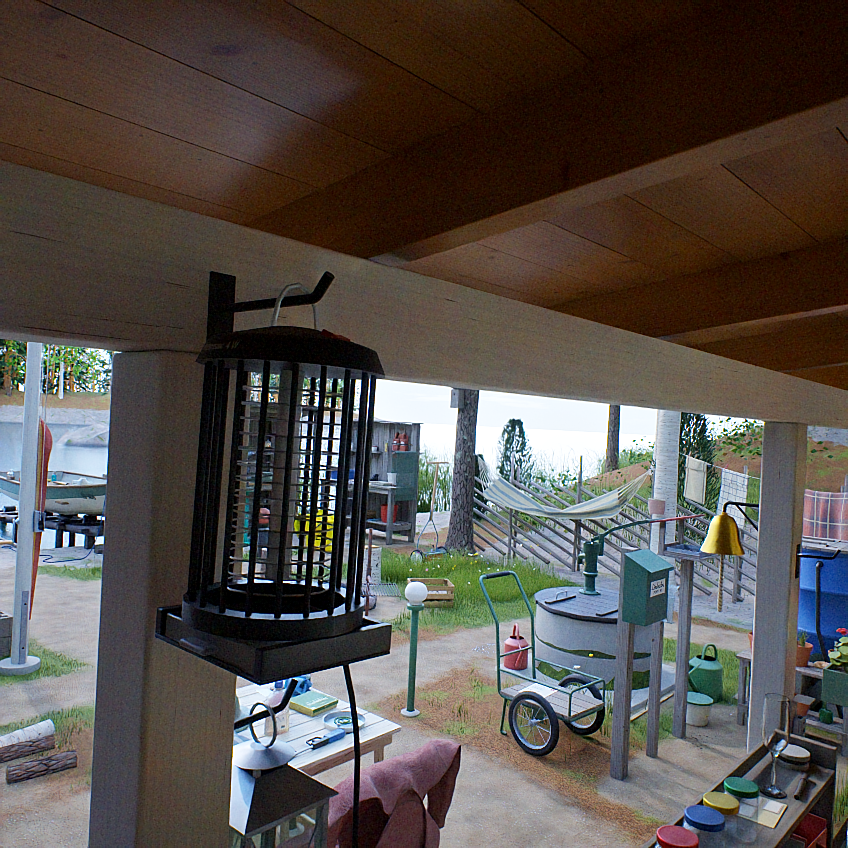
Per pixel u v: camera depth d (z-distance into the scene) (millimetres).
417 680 5229
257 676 461
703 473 7710
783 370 1964
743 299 1301
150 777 601
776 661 1940
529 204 699
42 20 565
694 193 975
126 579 620
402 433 11428
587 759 4110
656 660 4172
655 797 3719
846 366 2538
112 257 571
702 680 5086
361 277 767
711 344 2093
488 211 730
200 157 805
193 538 532
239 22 578
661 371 1314
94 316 563
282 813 693
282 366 517
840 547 4826
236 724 710
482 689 5116
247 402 517
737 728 4655
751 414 1677
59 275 543
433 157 781
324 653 497
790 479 1932
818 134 819
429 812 2409
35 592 7122
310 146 791
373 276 779
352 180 866
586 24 601
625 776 3905
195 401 618
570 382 1084
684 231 1126
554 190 680
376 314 785
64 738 4044
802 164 898
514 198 709
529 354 1002
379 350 790
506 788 3735
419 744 4193
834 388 2219
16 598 5009
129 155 792
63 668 5114
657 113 615
